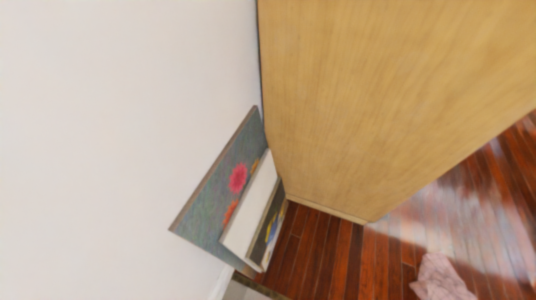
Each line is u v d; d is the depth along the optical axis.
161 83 0.291
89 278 0.271
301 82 0.558
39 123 0.179
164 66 0.288
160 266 0.420
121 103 0.244
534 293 0.911
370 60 0.448
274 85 0.601
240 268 0.773
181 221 0.416
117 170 0.264
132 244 0.327
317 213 1.169
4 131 0.161
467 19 0.342
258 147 0.721
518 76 0.375
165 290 0.467
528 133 1.537
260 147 0.738
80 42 0.190
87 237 0.252
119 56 0.227
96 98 0.217
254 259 0.798
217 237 0.566
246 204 0.672
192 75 0.348
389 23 0.385
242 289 0.942
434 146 0.558
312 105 0.606
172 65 0.301
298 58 0.507
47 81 0.176
